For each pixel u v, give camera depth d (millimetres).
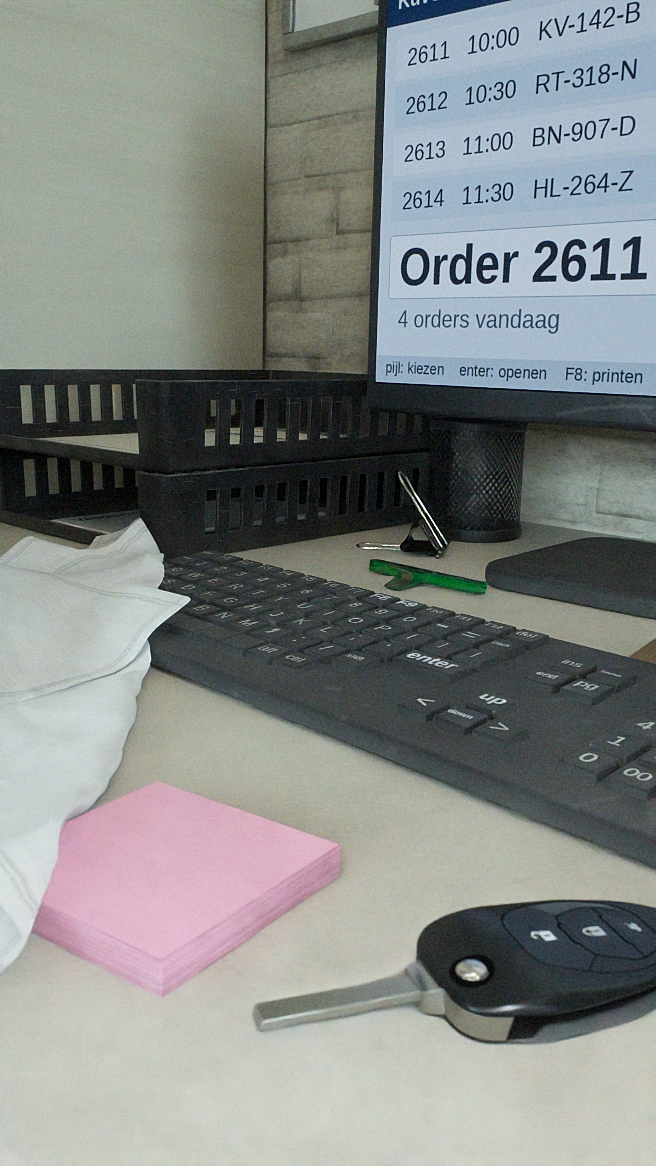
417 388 801
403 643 483
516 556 731
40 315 989
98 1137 206
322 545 829
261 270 1181
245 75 1119
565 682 432
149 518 742
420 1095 220
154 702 457
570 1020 241
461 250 755
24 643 510
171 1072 225
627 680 430
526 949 251
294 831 316
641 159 659
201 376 1051
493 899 300
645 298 671
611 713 406
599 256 687
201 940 260
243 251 1157
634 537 918
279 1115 213
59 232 989
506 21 705
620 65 658
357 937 279
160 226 1071
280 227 1157
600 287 690
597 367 700
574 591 650
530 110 703
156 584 565
